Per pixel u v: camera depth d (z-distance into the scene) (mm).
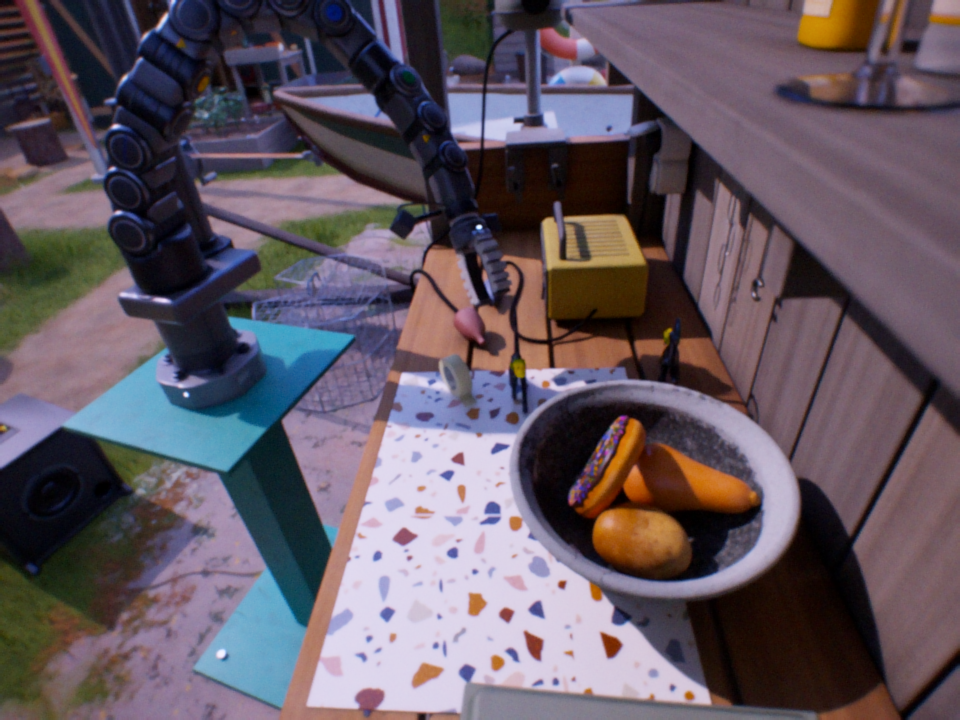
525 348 805
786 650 428
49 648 1285
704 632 445
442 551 527
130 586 1416
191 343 795
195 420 803
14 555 1418
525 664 434
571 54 4014
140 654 1261
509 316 872
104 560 1490
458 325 816
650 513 461
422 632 462
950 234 95
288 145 5299
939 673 350
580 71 4051
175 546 1514
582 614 464
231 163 4788
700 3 696
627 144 1063
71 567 1477
